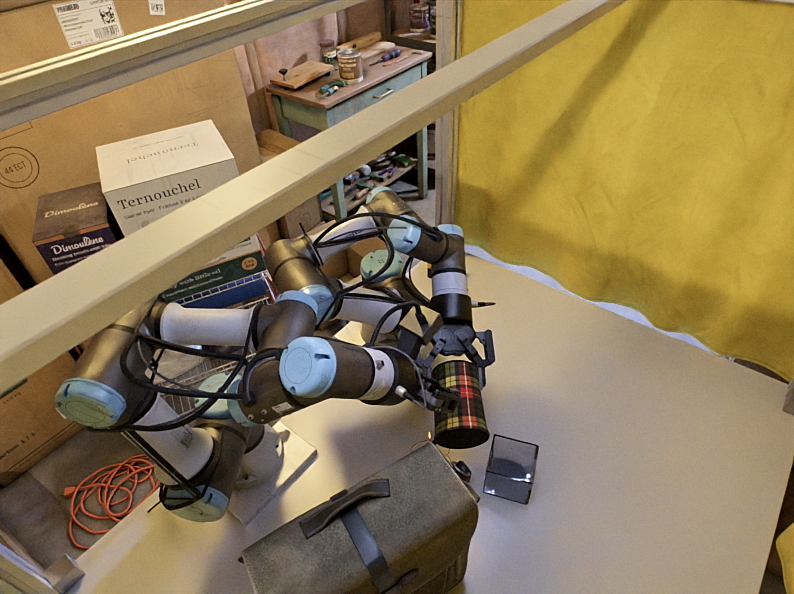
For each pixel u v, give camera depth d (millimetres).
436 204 1341
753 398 1024
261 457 906
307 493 928
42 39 1365
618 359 1116
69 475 1889
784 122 821
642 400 1035
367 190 2778
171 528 893
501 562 823
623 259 1151
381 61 2546
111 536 888
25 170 1494
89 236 1393
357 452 984
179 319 664
